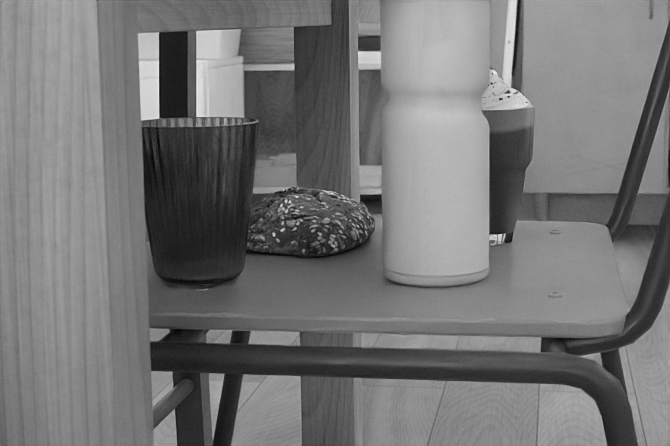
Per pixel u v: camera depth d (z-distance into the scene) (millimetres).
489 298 799
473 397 2117
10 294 590
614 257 931
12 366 595
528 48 3394
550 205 3873
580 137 3408
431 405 2077
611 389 704
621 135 3389
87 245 579
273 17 993
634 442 709
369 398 2120
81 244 580
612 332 741
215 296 817
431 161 816
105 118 574
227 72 3429
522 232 1042
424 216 823
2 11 568
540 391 2144
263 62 3679
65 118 571
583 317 745
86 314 585
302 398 1324
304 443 1332
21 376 595
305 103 1274
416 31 805
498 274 874
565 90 3395
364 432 1946
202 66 3185
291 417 2025
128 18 603
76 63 566
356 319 757
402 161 824
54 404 595
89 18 562
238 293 825
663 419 1984
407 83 814
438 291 822
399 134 823
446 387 2177
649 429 1937
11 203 582
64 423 596
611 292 811
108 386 589
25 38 569
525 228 1062
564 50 3379
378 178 3675
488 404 2077
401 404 2085
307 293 822
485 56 824
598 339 749
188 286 849
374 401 2103
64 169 575
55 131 573
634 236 3635
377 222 1105
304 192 993
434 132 813
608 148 3401
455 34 804
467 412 2037
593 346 751
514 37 3415
